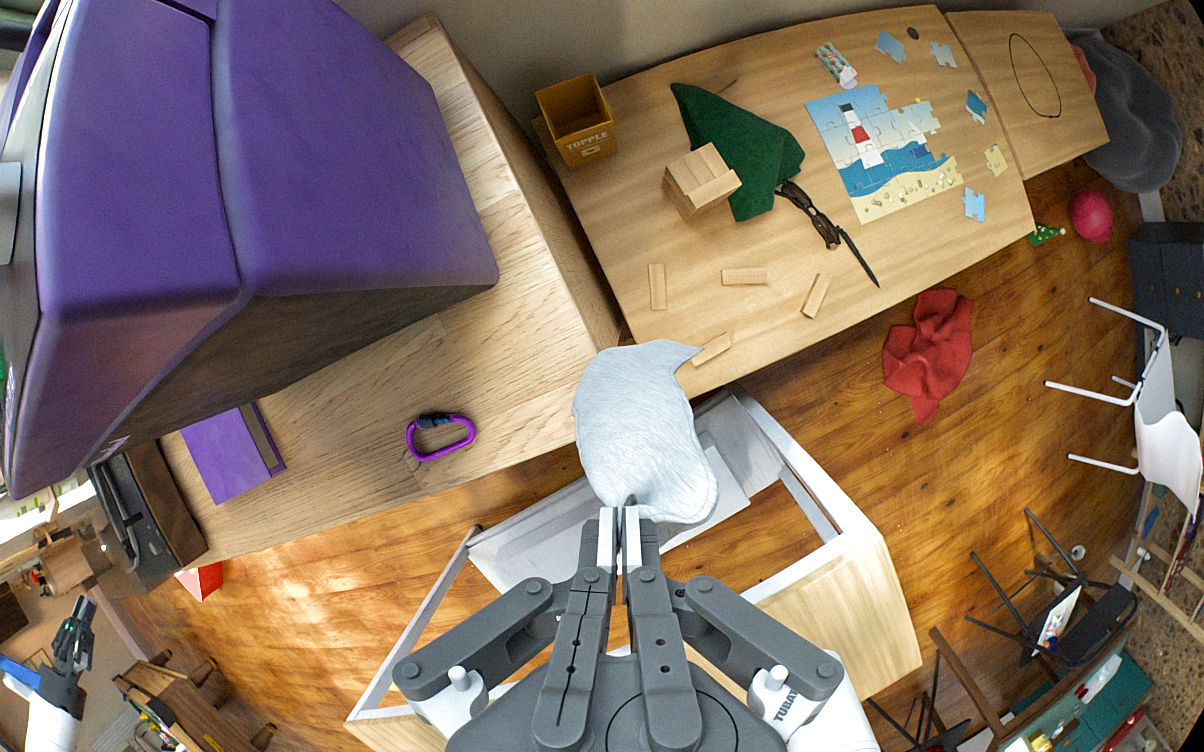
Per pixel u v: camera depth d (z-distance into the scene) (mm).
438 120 302
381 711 549
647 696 80
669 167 540
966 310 968
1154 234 583
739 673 102
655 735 69
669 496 186
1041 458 1044
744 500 963
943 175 569
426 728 491
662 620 105
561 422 374
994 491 1102
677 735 68
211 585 1600
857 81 564
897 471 1145
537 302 356
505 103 619
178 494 464
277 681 1888
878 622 363
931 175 574
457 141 336
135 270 58
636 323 707
